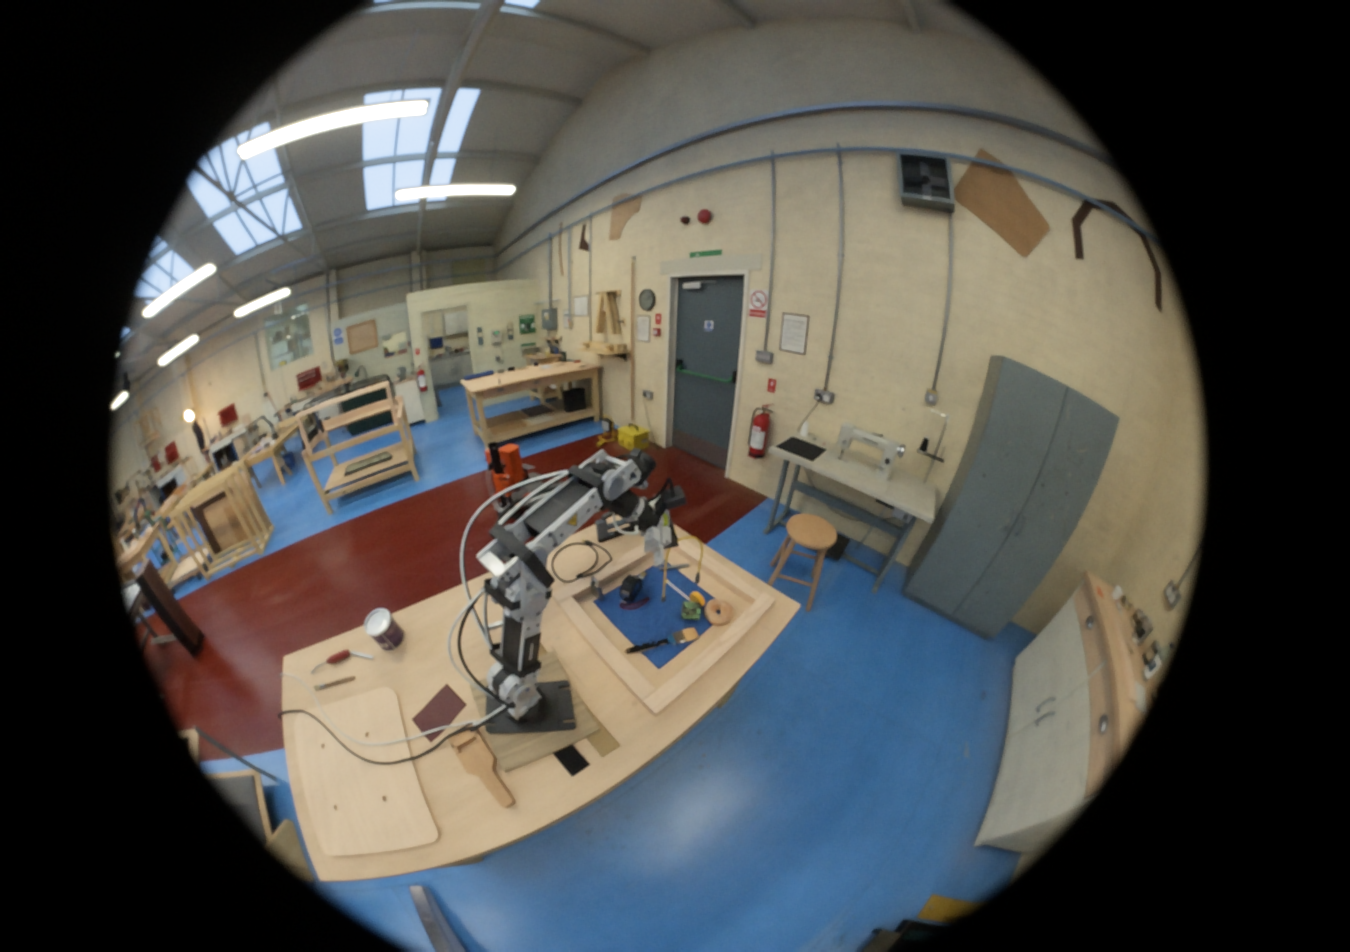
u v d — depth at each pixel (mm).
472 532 2281
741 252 2220
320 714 288
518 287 4929
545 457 3532
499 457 2226
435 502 2608
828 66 726
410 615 693
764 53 917
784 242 1915
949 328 1280
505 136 2928
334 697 360
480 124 2394
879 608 1628
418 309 3844
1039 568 809
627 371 3917
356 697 393
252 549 1337
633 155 2503
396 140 1783
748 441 2735
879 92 662
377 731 344
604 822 667
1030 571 864
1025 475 881
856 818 532
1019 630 1048
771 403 2558
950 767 542
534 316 5416
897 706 997
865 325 1735
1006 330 960
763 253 2084
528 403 5522
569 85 2141
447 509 2527
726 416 3101
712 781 853
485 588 414
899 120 737
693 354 3154
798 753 920
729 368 2880
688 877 430
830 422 2198
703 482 3111
